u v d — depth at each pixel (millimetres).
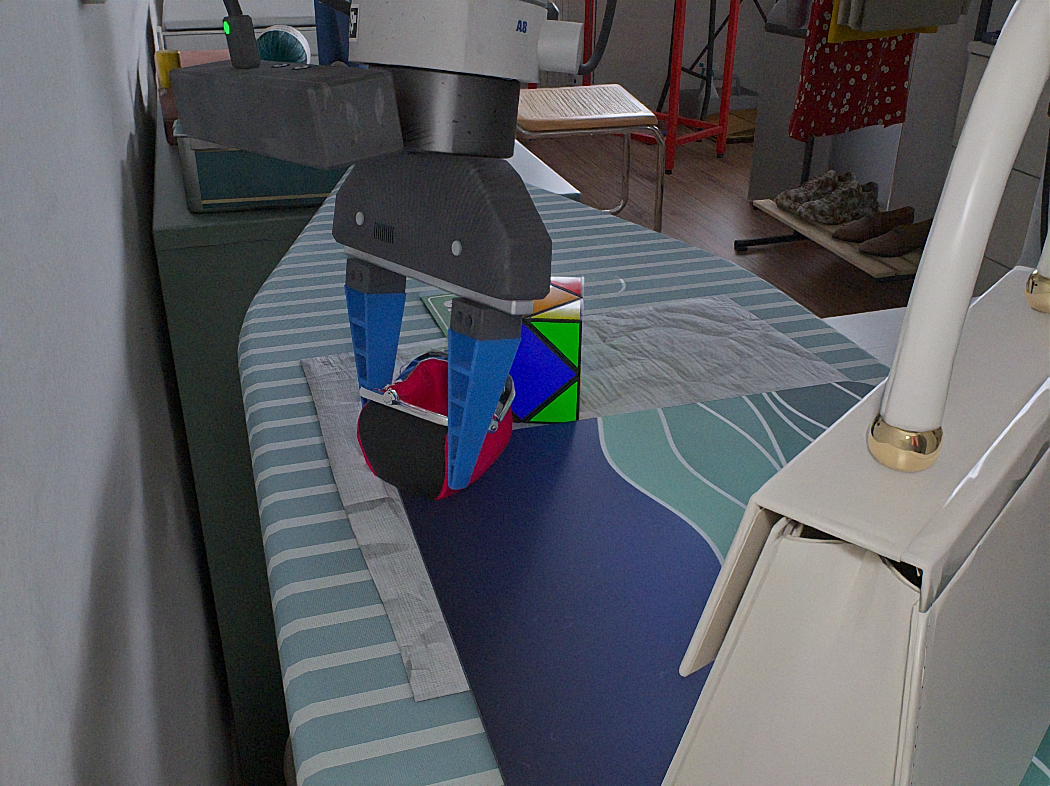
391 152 328
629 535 415
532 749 315
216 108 369
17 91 430
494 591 383
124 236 826
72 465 438
